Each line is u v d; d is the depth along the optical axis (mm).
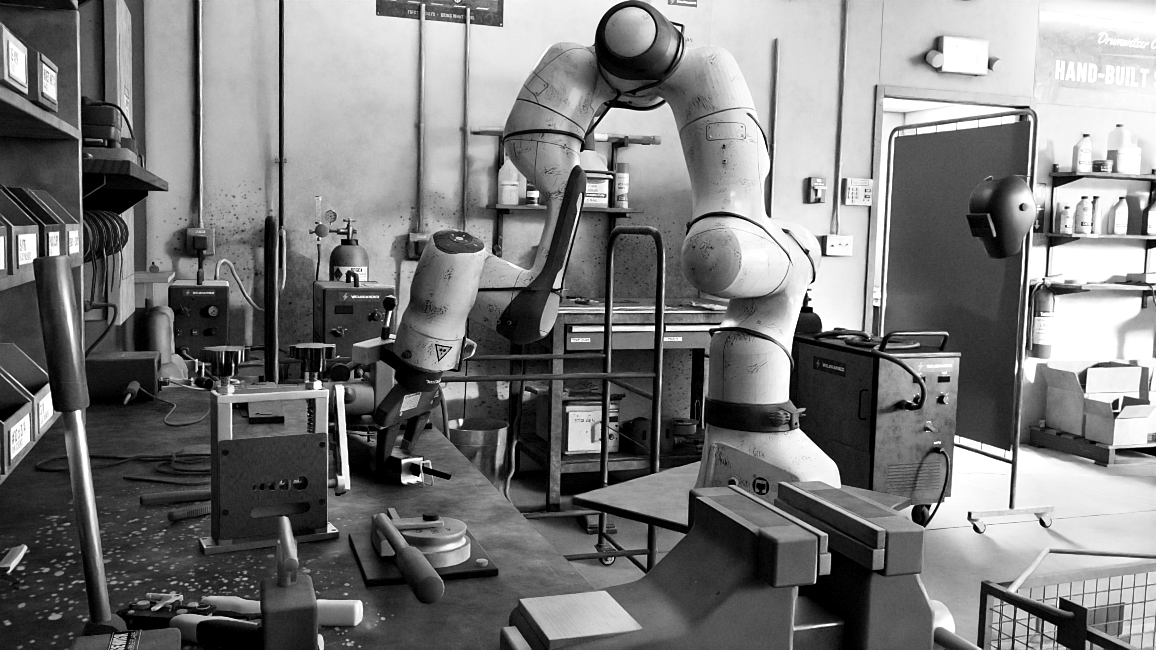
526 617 662
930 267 4919
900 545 658
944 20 5838
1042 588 3701
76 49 1211
